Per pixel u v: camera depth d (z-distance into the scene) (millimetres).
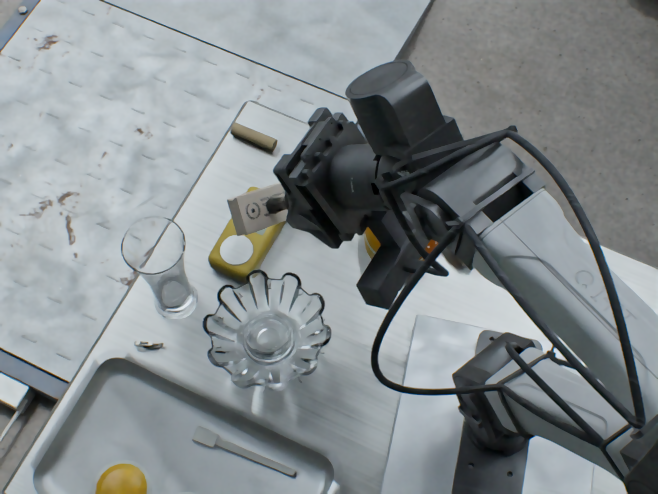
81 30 2176
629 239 2006
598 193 2054
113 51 2150
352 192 805
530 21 2254
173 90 2103
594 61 2203
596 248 603
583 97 2161
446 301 1090
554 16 2260
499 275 644
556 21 2254
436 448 1003
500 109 2148
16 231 1955
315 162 816
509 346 809
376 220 853
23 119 2074
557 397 728
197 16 2196
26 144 2046
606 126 2127
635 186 2061
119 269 1918
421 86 713
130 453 1016
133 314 1086
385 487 986
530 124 2131
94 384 1041
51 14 2197
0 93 2103
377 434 1024
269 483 1002
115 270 1917
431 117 723
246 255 1084
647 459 626
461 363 1043
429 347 1051
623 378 632
